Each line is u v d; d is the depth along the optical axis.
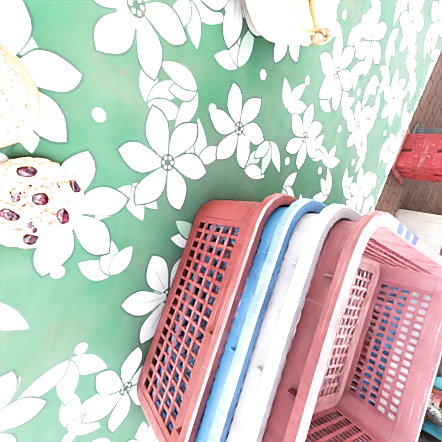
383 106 0.669
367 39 0.564
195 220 0.383
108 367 0.354
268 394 0.250
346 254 0.233
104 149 0.296
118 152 0.305
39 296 0.288
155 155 0.333
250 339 0.271
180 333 0.354
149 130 0.322
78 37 0.265
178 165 0.356
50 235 0.274
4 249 0.262
